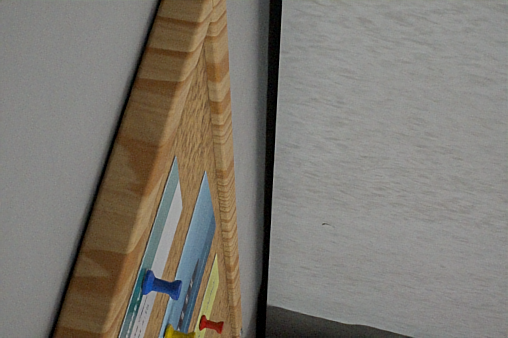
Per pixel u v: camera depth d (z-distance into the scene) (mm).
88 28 276
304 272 1164
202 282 578
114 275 316
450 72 645
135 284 365
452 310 1157
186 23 346
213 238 581
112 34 302
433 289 1098
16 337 276
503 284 1021
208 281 603
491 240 911
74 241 316
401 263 1041
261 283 1391
